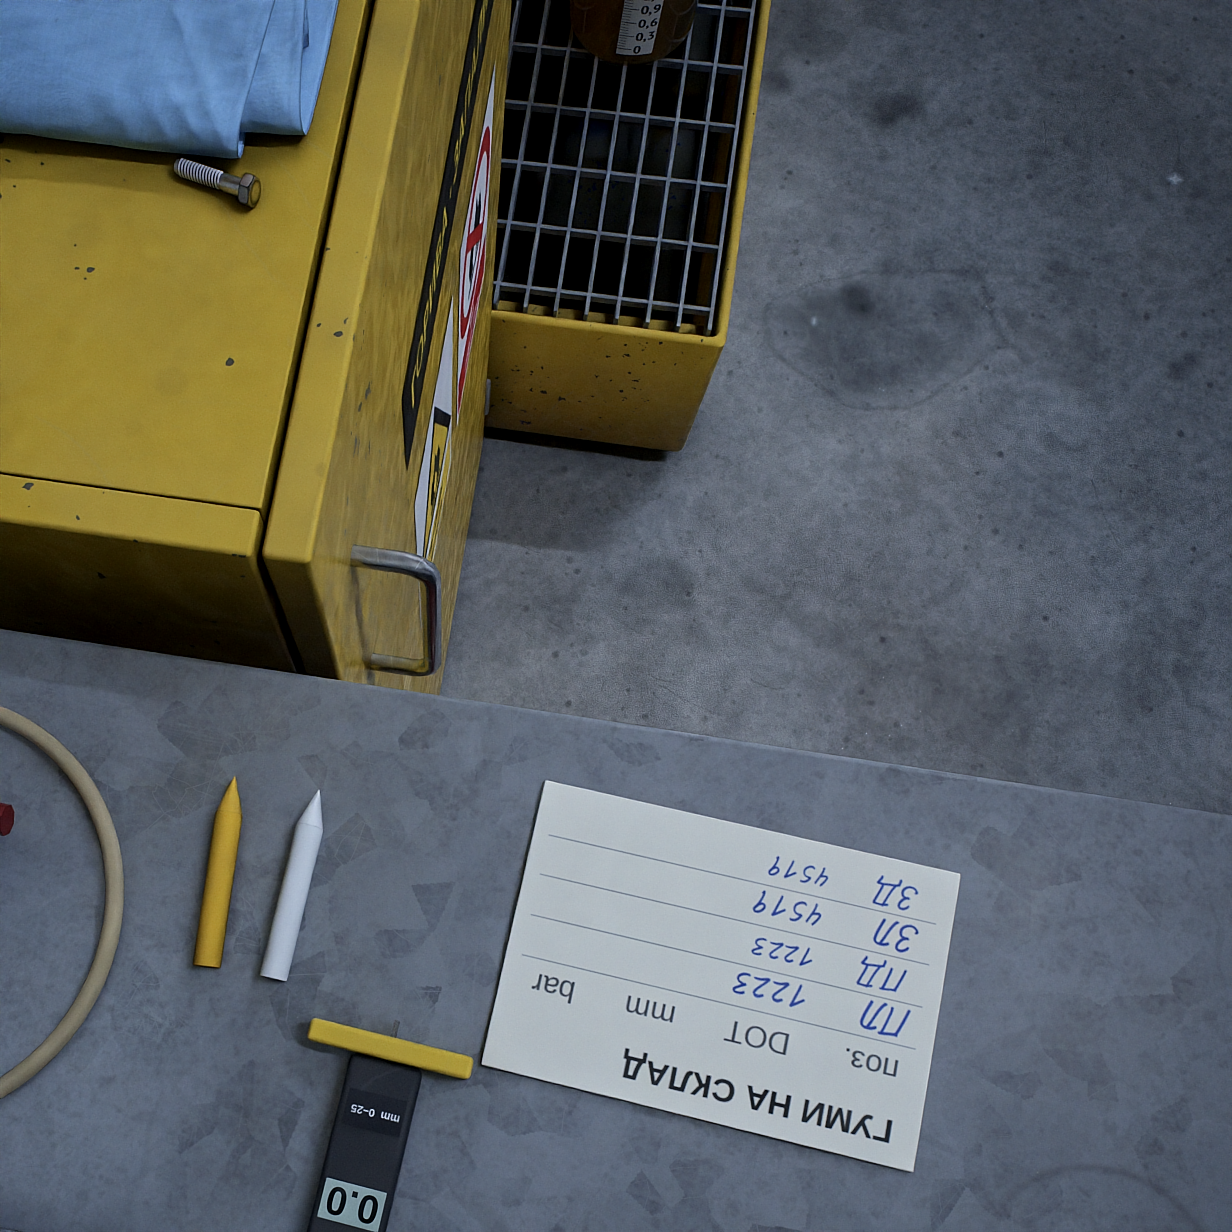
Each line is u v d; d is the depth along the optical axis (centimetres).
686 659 133.5
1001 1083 36.9
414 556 46.2
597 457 138.8
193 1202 37.4
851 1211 36.4
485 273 95.1
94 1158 37.8
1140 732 129.5
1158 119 143.8
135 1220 37.3
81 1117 38.0
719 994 37.5
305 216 39.5
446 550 102.2
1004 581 133.5
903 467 136.7
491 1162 37.2
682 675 133.2
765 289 141.9
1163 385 137.2
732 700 132.4
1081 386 137.6
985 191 143.1
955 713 130.9
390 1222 37.0
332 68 40.5
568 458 138.9
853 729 131.1
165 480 37.8
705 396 139.6
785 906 38.0
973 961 37.6
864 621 133.4
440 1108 37.6
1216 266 139.7
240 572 38.7
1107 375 137.7
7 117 39.3
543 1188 36.9
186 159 39.6
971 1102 36.8
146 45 38.6
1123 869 38.0
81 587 42.9
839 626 133.4
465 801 39.4
